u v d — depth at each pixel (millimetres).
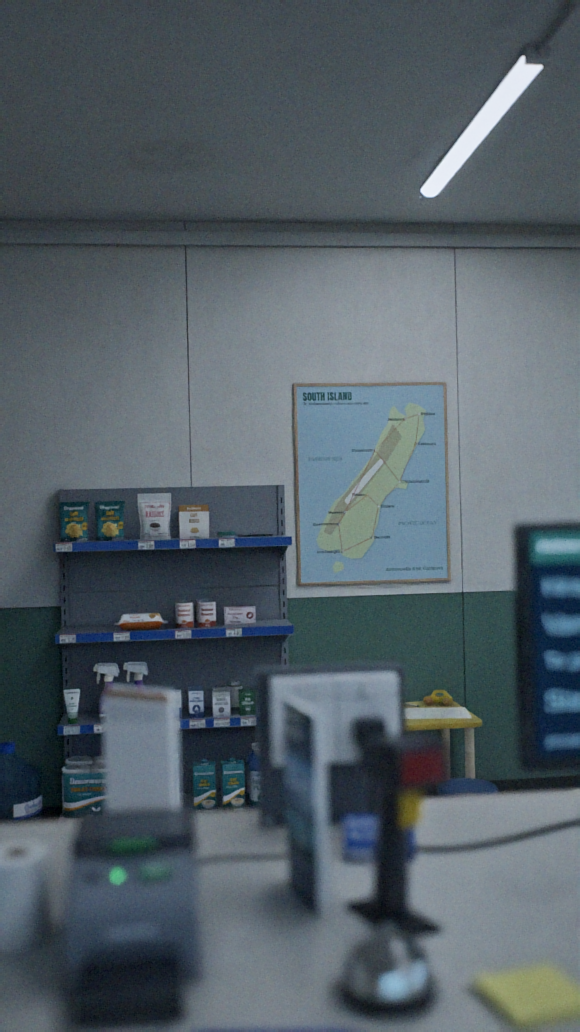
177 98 3001
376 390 4370
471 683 4431
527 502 4461
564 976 858
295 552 4338
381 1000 816
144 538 3997
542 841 1232
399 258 4392
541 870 1135
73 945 865
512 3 2480
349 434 4356
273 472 4327
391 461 4378
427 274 4407
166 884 904
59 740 4221
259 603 4266
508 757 4451
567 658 1172
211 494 4242
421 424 4393
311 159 3553
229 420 4305
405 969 822
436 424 4401
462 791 3667
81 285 4231
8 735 4196
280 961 922
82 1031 806
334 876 1132
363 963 831
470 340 4430
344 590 4364
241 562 4257
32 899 969
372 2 2458
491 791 3663
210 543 3988
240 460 4310
